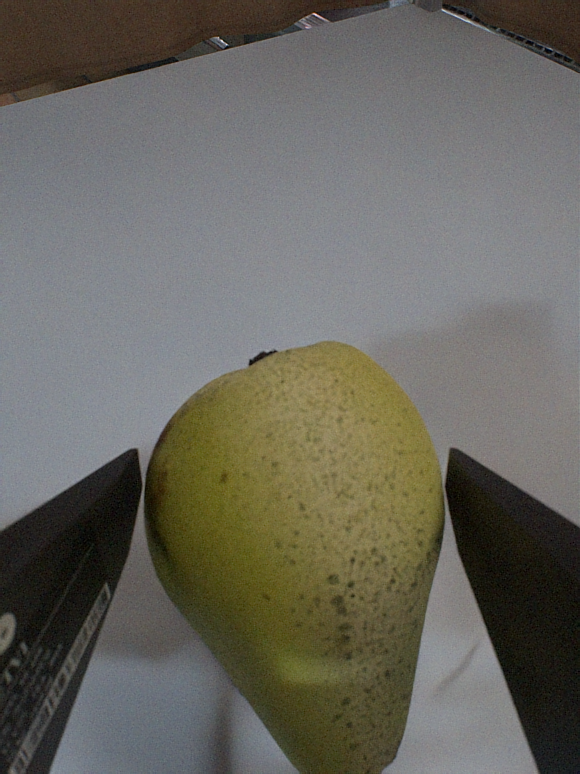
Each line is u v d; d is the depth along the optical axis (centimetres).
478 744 21.9
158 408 31.7
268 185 45.4
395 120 52.1
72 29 54.3
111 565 10.9
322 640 10.6
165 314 36.3
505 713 22.6
